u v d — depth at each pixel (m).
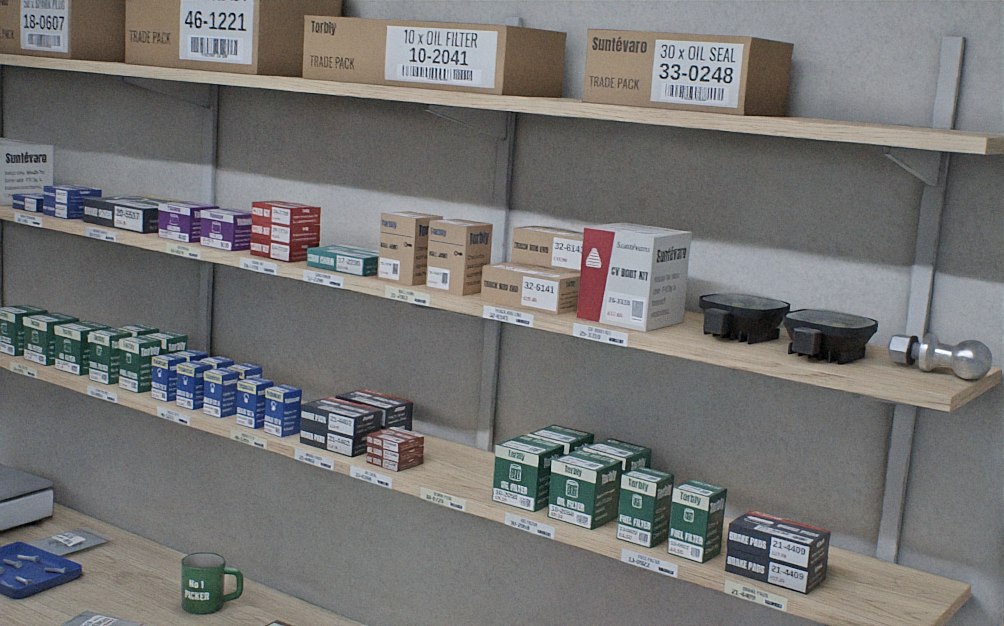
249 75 2.095
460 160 2.169
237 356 2.536
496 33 1.849
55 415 2.900
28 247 2.890
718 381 1.936
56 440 2.908
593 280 1.790
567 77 2.031
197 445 2.633
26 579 2.470
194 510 2.660
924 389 1.521
